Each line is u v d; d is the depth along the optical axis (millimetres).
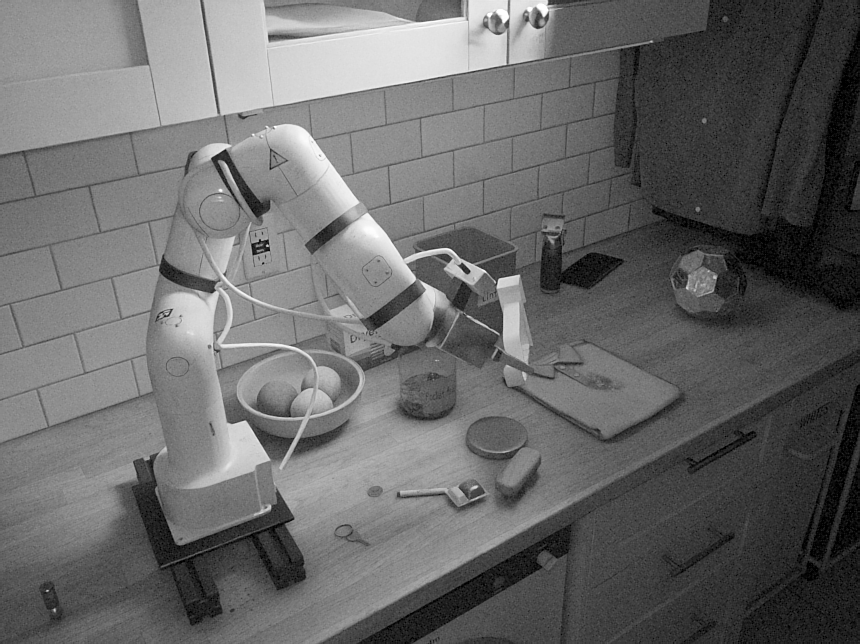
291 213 908
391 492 1182
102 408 1388
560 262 1696
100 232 1269
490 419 1310
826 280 1674
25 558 1084
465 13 1121
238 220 890
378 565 1057
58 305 1276
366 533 1109
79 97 878
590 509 1183
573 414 1317
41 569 1066
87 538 1115
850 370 1623
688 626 1661
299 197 891
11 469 1251
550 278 1705
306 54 1008
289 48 992
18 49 835
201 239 957
